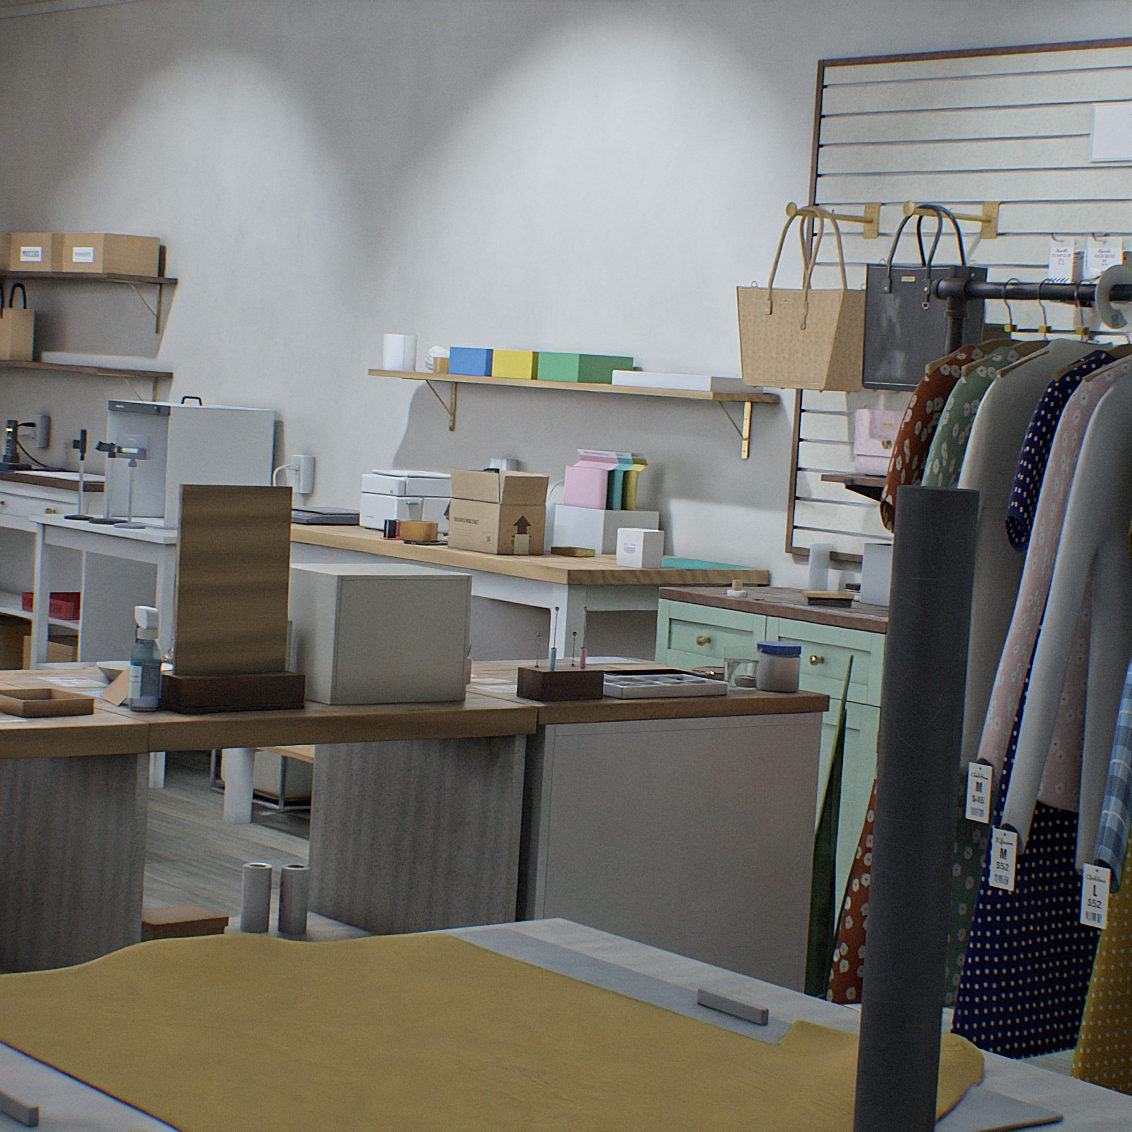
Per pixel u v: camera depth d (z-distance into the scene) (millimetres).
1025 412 3805
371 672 3879
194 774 8873
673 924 4184
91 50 10023
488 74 8152
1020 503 3674
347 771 4288
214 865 7334
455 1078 1923
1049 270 6262
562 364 7509
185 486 3675
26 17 10414
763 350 6784
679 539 7472
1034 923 3761
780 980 4342
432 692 3951
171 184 9577
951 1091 1967
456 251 8273
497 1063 1971
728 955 4264
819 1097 1919
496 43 8122
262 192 9119
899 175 6824
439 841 4098
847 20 6975
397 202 8514
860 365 6677
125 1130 1763
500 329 8102
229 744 3632
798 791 4328
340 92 8762
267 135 9096
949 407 3836
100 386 9963
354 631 3853
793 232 7127
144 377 9718
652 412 7563
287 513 3784
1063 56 6394
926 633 817
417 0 8435
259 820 8079
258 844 7686
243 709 3717
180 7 9534
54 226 10237
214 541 3710
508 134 8075
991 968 3718
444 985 2207
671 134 7505
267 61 9098
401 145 8499
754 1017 2155
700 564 7193
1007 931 3726
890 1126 827
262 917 4182
